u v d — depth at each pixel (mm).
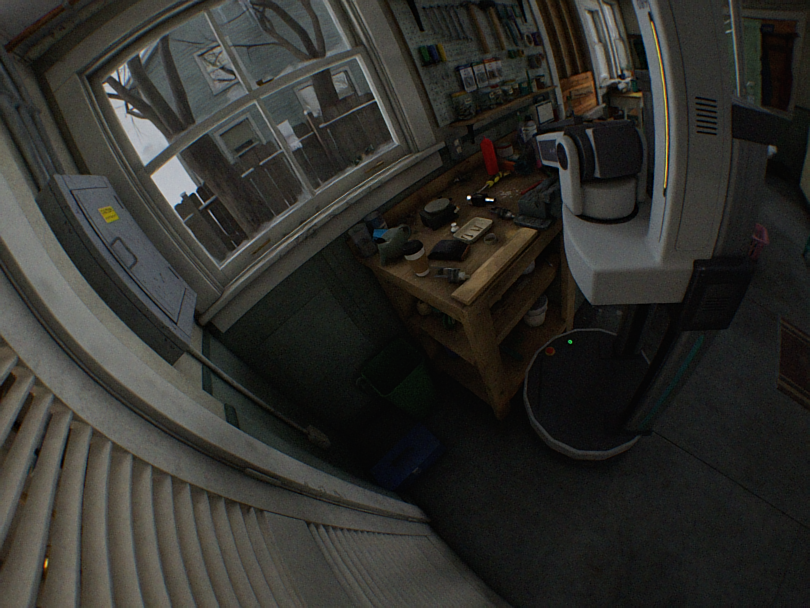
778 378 618
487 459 1219
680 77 156
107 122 413
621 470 918
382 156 1088
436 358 1558
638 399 699
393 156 1118
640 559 608
